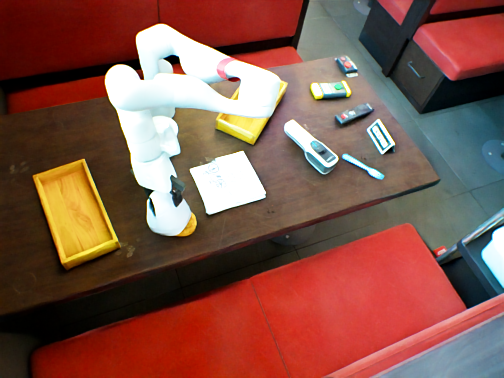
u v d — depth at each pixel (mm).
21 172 1167
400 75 2690
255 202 1206
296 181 1269
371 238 1516
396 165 1358
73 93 1742
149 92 762
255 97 878
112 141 1271
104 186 1174
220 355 1211
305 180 1275
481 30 2456
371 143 1402
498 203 2271
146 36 1075
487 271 1393
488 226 1302
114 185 1180
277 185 1251
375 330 1309
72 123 1293
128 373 1152
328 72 1594
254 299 1323
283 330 1276
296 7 1885
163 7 1624
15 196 1121
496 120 2684
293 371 1211
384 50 2774
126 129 818
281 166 1295
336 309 1335
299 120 1422
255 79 865
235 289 1337
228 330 1256
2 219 1077
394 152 1391
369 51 2928
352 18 3170
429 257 1496
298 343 1259
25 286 984
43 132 1259
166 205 986
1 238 1046
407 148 1410
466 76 2291
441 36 2357
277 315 1301
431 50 2364
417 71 2534
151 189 1028
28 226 1075
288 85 1521
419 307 1374
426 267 1467
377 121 1401
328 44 2931
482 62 2271
